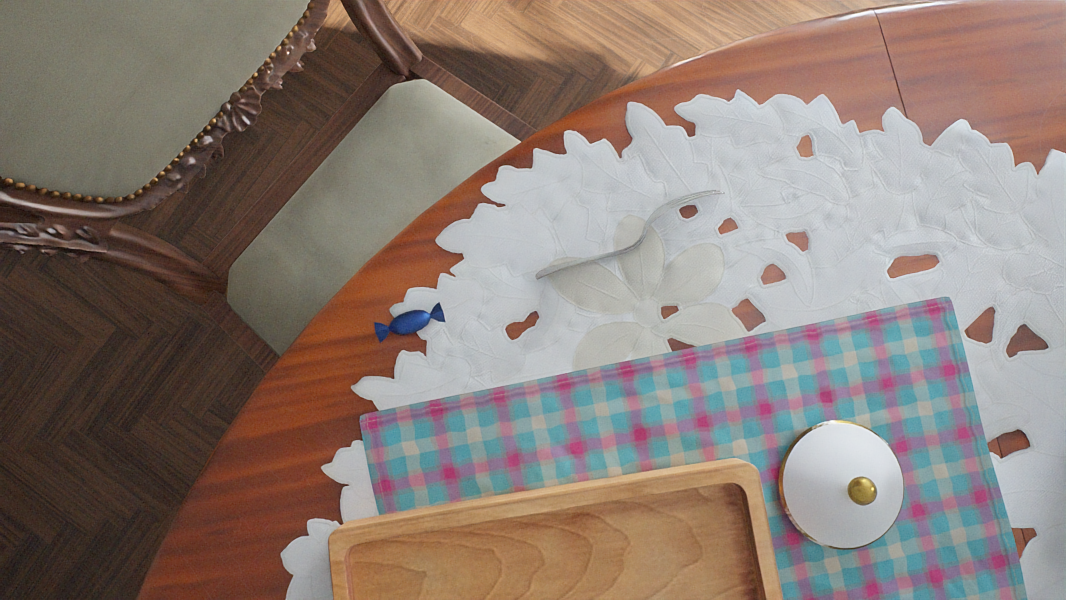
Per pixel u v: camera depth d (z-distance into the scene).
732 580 0.398
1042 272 0.441
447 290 0.438
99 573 1.158
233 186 1.253
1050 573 0.415
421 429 0.425
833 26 0.466
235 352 1.211
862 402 0.428
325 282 0.715
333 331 0.435
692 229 0.444
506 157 0.454
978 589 0.413
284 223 0.734
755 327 0.436
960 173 0.450
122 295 1.225
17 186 0.531
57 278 1.229
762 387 0.429
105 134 0.554
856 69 0.461
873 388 0.429
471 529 0.402
